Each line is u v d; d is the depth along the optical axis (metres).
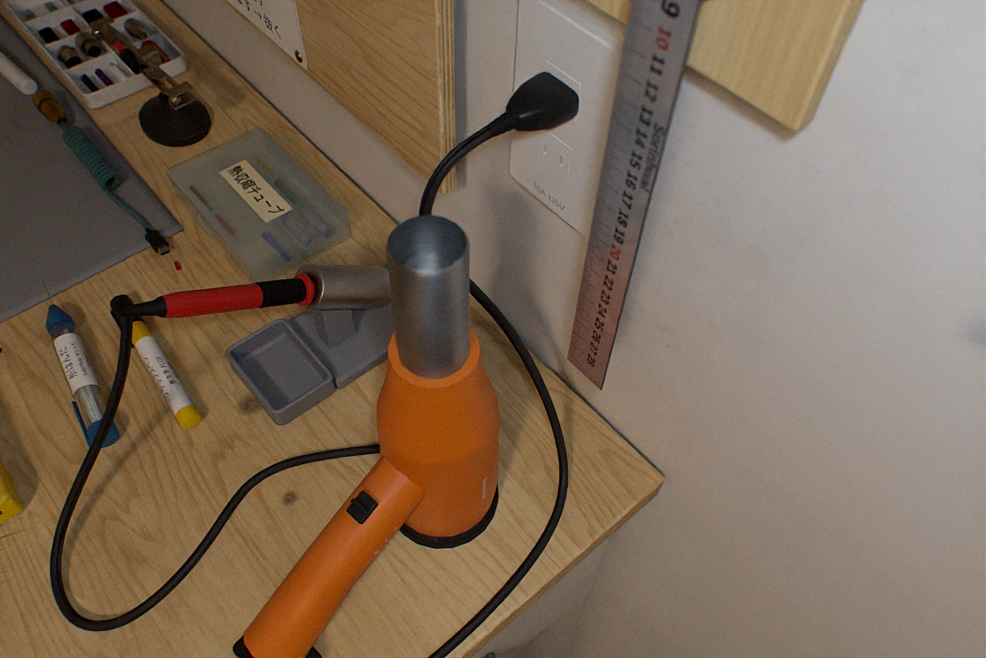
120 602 0.468
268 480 0.516
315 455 0.520
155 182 0.675
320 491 0.512
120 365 0.438
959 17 0.239
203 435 0.534
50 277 0.609
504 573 0.483
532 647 0.700
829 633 0.477
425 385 0.367
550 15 0.370
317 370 0.558
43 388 0.553
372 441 0.534
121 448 0.527
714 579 0.556
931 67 0.253
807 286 0.344
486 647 0.563
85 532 0.492
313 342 0.564
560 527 0.502
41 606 0.465
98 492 0.508
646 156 0.283
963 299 0.288
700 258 0.389
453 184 0.503
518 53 0.404
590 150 0.399
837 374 0.358
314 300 0.509
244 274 0.618
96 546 0.487
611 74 0.359
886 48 0.262
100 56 0.751
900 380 0.331
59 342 0.556
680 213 0.383
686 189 0.371
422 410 0.380
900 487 0.364
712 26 0.274
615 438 0.540
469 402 0.386
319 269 0.507
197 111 0.710
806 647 0.507
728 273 0.379
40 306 0.595
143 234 0.637
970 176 0.262
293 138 0.712
